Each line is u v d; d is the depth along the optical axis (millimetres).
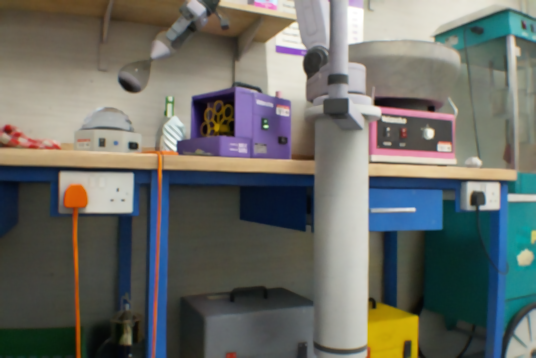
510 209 1624
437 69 1392
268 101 1319
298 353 1301
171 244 1621
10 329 1236
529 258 1668
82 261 1498
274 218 1391
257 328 1250
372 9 1993
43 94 1457
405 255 2058
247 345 1237
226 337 1213
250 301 1368
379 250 1999
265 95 1313
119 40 1560
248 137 1259
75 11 1468
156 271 967
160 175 965
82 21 1510
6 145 929
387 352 1432
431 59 1369
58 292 1465
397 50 1352
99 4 1417
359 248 952
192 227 1654
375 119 1001
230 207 1716
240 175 1105
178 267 1630
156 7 1448
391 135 1403
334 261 946
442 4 2187
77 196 906
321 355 957
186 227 1645
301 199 1237
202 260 1667
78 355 904
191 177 1055
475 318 1716
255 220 1526
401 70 1367
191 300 1371
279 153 1352
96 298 1514
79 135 1318
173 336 1618
